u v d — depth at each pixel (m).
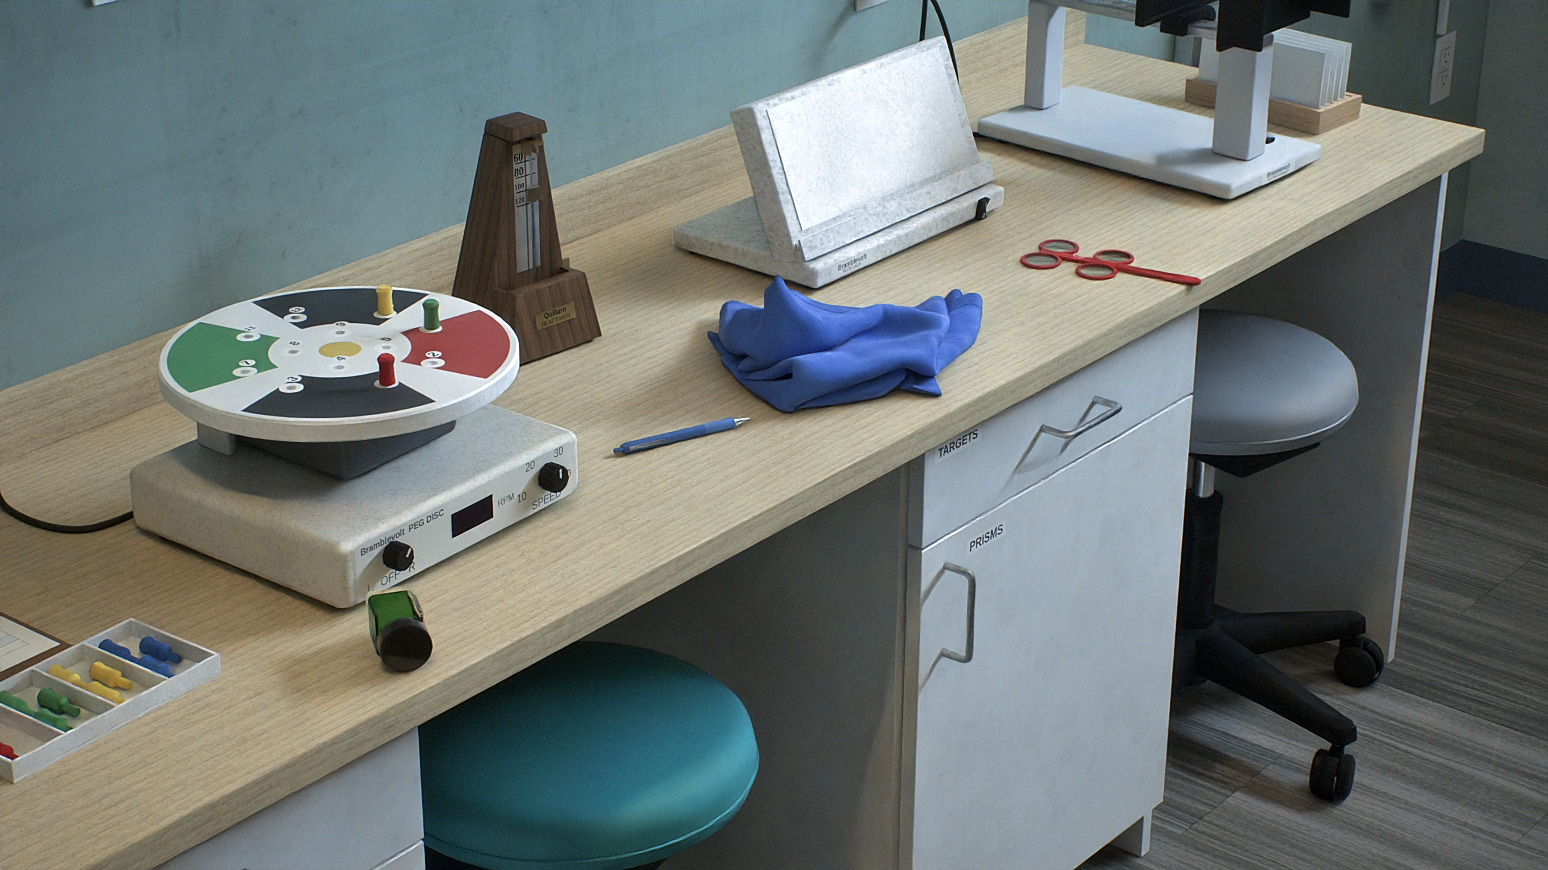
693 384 2.641
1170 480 3.018
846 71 2.942
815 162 2.889
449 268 2.855
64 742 2.005
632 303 2.832
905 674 2.722
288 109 2.650
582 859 2.411
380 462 2.292
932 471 2.631
